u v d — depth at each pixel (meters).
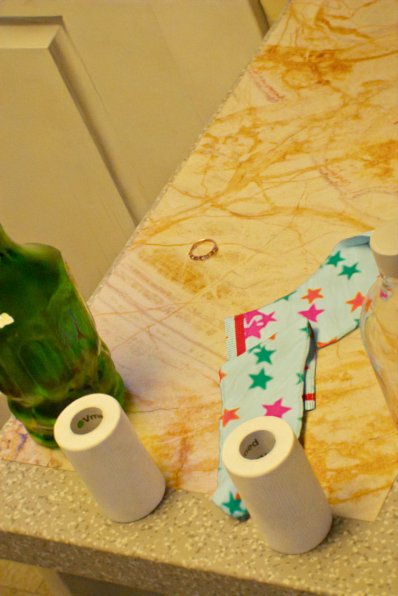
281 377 1.079
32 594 2.304
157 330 1.167
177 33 1.569
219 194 1.257
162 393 1.117
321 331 1.103
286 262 1.171
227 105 1.341
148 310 1.186
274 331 1.119
